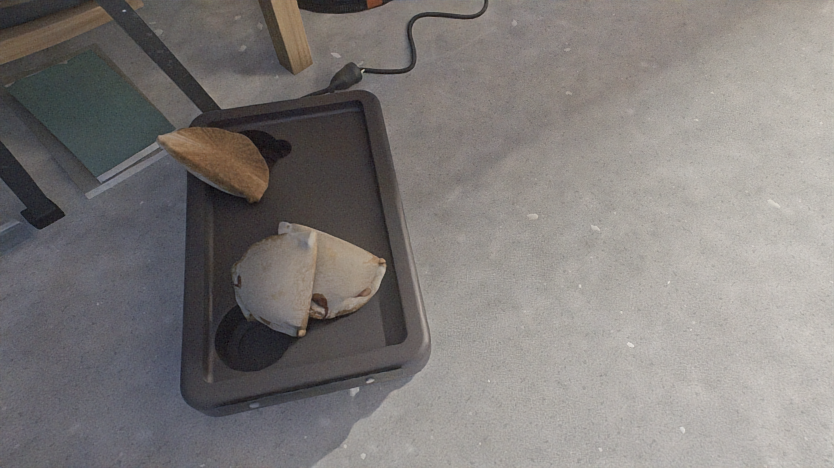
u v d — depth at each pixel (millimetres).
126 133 870
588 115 902
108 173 836
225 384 565
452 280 753
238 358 640
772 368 684
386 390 677
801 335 705
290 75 966
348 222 684
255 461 640
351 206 696
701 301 730
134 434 660
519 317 723
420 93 938
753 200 809
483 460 634
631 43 986
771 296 732
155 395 682
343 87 928
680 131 880
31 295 757
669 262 760
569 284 746
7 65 978
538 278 752
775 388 672
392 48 996
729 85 926
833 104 896
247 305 591
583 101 918
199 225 665
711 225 789
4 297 757
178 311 739
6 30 691
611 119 897
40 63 983
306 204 699
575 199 818
